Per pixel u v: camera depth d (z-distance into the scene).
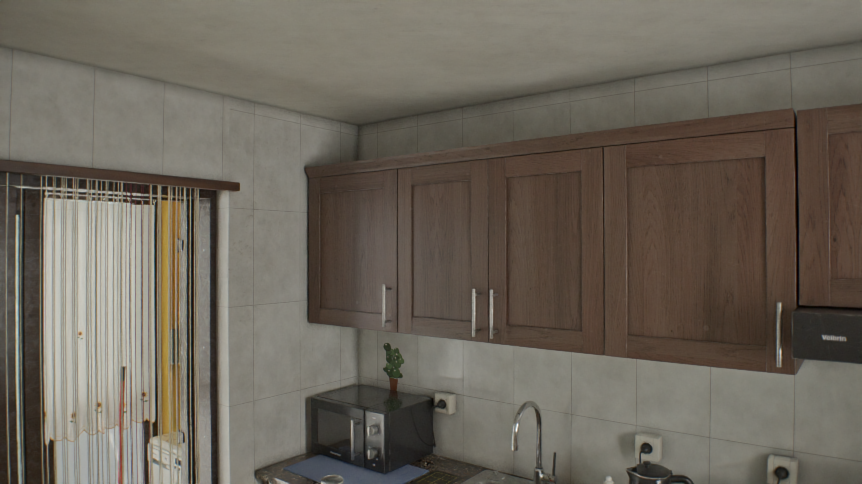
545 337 1.940
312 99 2.409
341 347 2.834
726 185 1.615
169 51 1.796
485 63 1.942
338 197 2.555
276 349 2.527
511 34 1.674
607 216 1.817
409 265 2.297
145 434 3.387
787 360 1.510
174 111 2.163
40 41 1.677
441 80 2.142
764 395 1.829
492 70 2.019
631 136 1.763
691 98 1.977
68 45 1.719
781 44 1.720
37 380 1.898
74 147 1.881
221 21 1.562
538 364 2.319
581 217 1.877
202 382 2.398
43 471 1.904
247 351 2.409
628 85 2.111
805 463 1.754
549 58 1.887
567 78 2.111
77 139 1.889
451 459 2.557
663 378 2.024
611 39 1.707
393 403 2.498
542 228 1.961
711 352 1.626
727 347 1.601
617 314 1.793
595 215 1.840
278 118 2.548
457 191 2.172
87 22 1.545
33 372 1.889
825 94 1.735
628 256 1.783
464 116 2.548
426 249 2.257
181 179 2.132
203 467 2.392
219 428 2.373
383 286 2.321
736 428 1.878
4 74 1.717
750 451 1.850
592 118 2.194
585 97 2.212
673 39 1.699
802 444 1.760
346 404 2.487
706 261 1.646
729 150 1.604
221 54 1.833
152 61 1.889
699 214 1.659
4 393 1.789
